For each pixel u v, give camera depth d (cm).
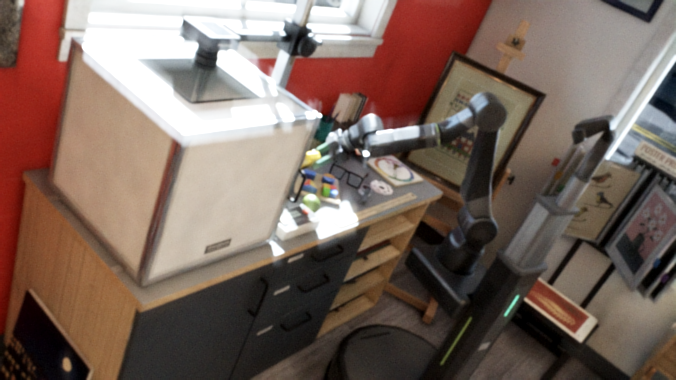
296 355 262.4
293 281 206.2
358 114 278.2
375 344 249.2
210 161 143.8
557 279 336.4
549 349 333.6
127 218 151.7
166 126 135.5
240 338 201.8
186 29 151.8
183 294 158.4
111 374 165.0
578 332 297.5
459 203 312.0
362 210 224.2
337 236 208.7
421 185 262.2
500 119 184.9
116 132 147.9
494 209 351.9
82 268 164.4
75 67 154.0
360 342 246.9
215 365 199.8
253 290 188.4
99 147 153.8
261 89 168.7
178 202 143.9
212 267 168.3
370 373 234.2
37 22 152.0
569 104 315.7
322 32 238.3
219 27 154.9
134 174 146.4
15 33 146.0
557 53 314.8
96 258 157.0
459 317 204.6
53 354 177.9
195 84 191.1
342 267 231.5
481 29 337.5
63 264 170.6
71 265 167.9
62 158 166.1
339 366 232.5
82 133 157.6
